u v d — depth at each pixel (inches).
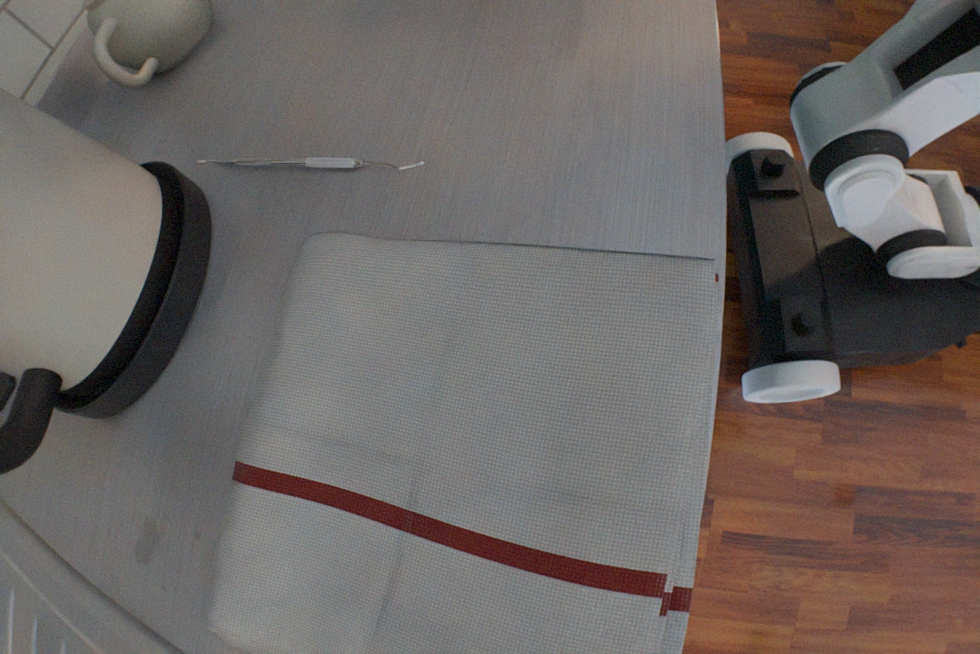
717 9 52.40
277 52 12.36
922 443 33.09
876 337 31.14
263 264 9.68
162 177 10.87
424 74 10.25
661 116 8.38
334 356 8.05
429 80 10.14
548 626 6.06
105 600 8.16
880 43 17.01
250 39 13.17
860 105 18.41
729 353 40.24
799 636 31.40
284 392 7.79
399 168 9.37
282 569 7.08
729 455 37.71
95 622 8.08
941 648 26.98
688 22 8.97
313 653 6.64
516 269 7.91
